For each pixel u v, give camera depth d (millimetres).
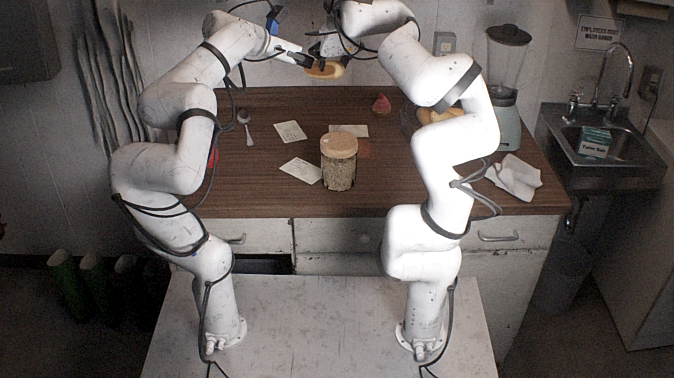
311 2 1650
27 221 2209
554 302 2128
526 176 1433
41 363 1957
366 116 1795
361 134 1698
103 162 2019
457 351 1233
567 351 2024
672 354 1957
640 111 1891
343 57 1343
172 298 1369
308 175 1516
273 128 1732
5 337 2048
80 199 2133
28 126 1903
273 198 1433
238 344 1254
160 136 1952
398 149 1629
